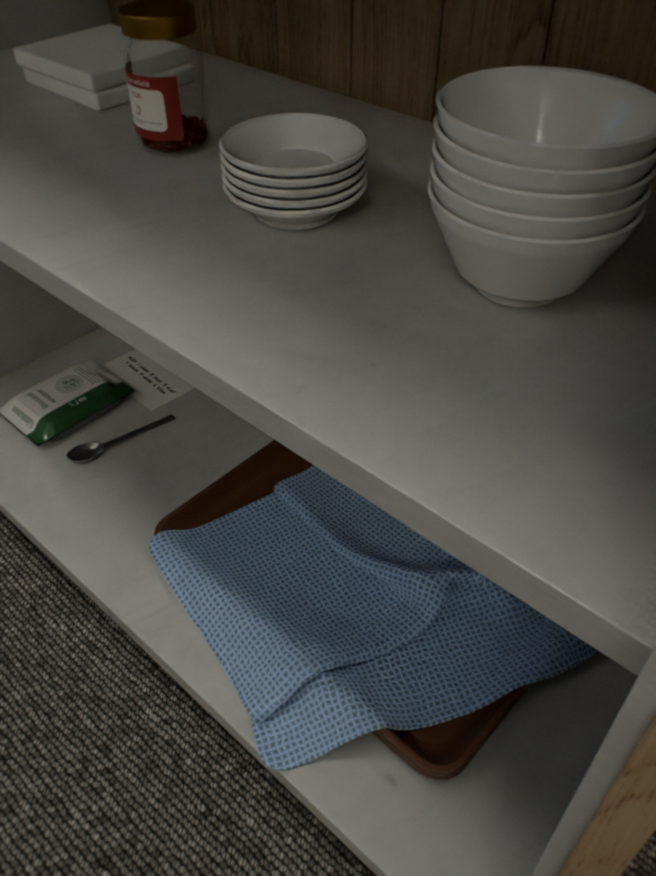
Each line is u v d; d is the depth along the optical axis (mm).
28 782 732
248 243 501
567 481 339
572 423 368
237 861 681
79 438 920
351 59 691
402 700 647
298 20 707
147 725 775
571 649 668
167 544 751
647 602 291
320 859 682
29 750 756
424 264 481
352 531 785
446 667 672
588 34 537
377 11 645
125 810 713
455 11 597
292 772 620
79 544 797
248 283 464
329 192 482
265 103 698
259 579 740
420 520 336
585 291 457
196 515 802
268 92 720
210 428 933
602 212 374
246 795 723
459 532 321
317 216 491
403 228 517
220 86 733
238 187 508
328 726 626
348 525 792
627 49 525
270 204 483
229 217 529
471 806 601
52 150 617
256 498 827
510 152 356
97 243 501
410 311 441
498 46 587
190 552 748
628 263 482
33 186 566
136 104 585
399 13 632
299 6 698
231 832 699
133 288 460
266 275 471
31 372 1016
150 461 890
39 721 778
